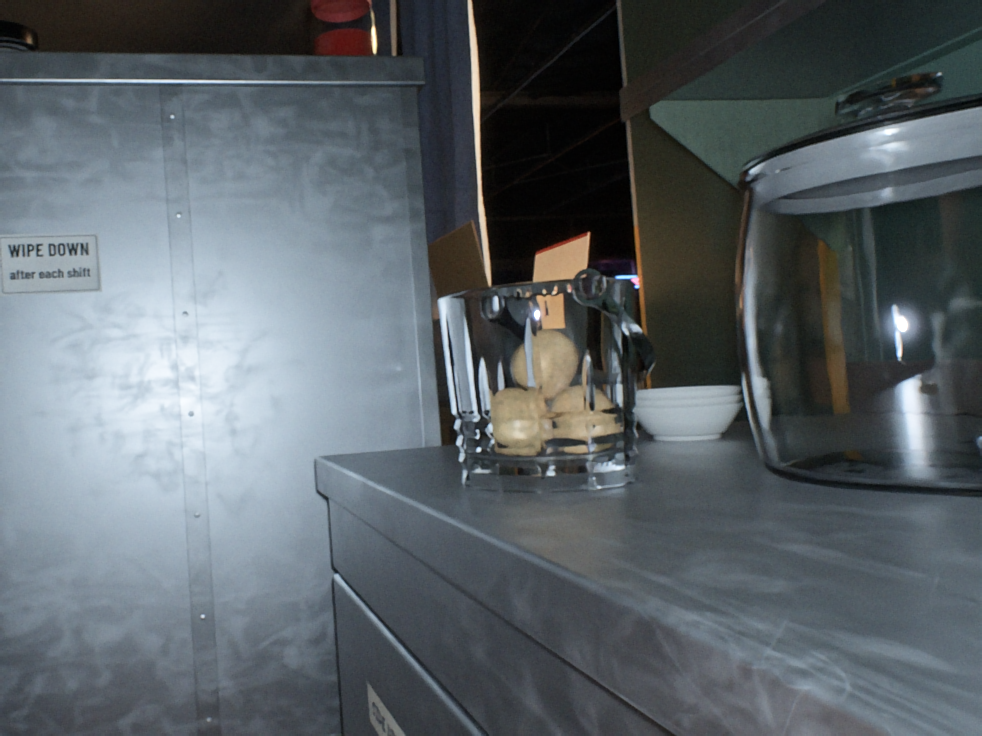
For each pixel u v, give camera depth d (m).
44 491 0.963
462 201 2.142
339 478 0.755
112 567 0.973
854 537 0.352
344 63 1.050
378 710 0.694
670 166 1.404
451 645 0.503
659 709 0.265
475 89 2.044
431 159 2.417
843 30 0.880
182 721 0.979
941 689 0.203
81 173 0.989
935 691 0.202
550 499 0.498
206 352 1.006
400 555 0.606
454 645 0.497
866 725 0.190
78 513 0.969
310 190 1.040
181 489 0.992
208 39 3.635
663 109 1.055
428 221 2.423
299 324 1.029
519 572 0.367
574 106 5.160
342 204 1.047
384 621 0.667
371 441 1.039
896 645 0.228
